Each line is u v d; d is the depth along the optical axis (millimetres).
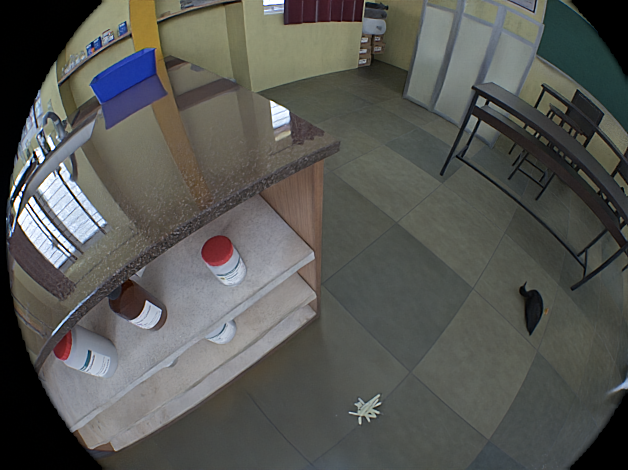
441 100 2243
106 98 510
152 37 1181
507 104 1028
